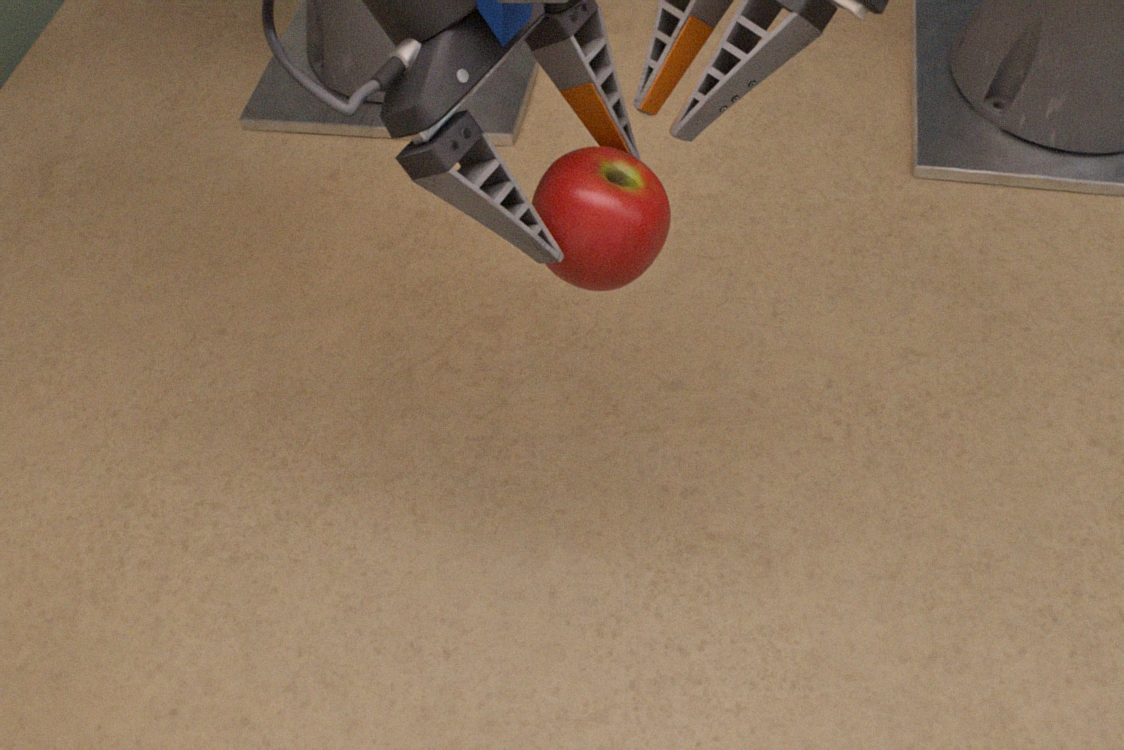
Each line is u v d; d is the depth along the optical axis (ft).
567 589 2.439
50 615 2.517
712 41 3.493
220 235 3.194
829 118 3.235
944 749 2.157
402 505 2.604
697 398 2.702
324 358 2.886
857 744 2.180
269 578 2.523
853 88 3.303
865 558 2.413
